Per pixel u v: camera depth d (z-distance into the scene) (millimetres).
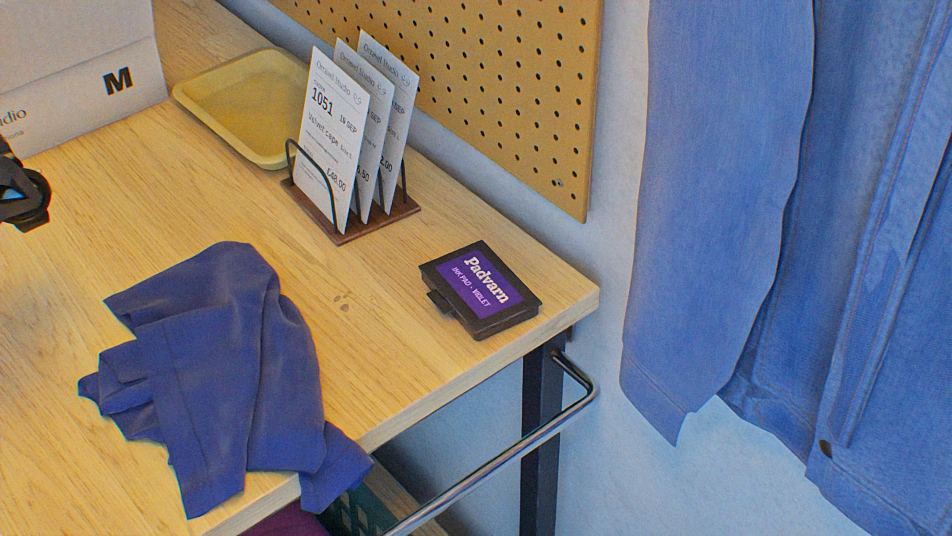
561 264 1057
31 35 1105
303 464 869
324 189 1100
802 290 765
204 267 1055
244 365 925
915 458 743
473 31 1006
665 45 749
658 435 1098
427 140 1200
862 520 824
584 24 881
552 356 1075
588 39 886
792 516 984
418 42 1088
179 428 896
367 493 1440
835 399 769
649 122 812
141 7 1174
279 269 1058
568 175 989
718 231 784
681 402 919
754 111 696
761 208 737
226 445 877
